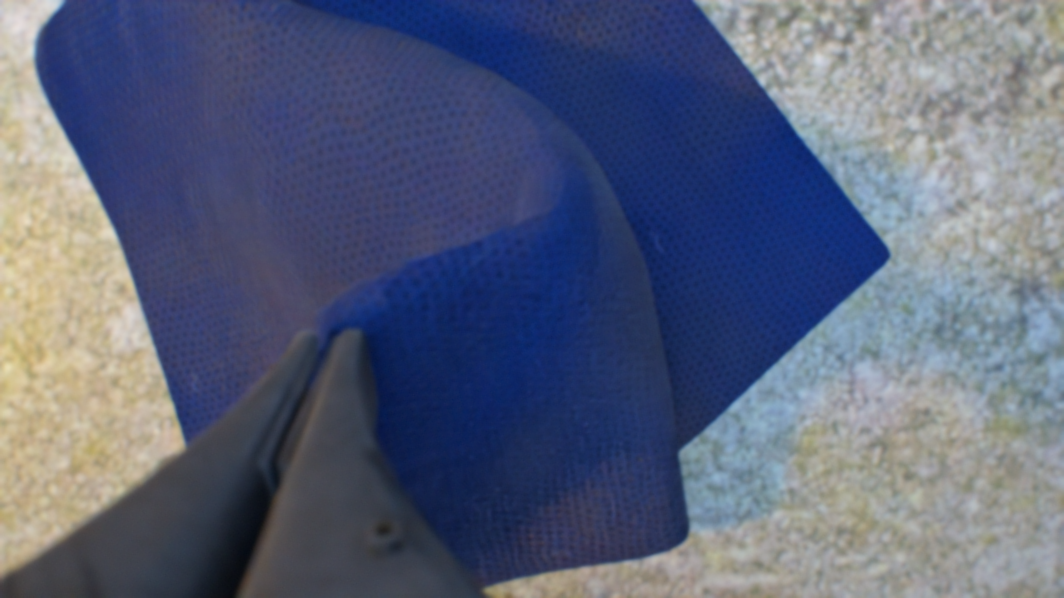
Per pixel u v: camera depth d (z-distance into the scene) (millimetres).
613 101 211
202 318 209
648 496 190
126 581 74
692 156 213
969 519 227
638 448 183
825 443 223
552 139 152
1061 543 228
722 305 217
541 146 152
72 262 210
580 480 183
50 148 207
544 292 146
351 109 162
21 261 209
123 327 212
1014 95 217
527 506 184
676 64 211
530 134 153
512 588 222
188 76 178
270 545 78
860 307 220
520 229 136
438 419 152
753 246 216
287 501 84
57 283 210
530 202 145
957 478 225
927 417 223
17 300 210
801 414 222
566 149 151
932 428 224
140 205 203
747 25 212
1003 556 228
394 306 130
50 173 207
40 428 213
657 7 209
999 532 227
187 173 192
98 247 210
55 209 208
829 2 212
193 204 196
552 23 208
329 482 87
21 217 208
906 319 221
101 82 191
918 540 226
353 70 163
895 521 226
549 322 152
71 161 207
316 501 84
